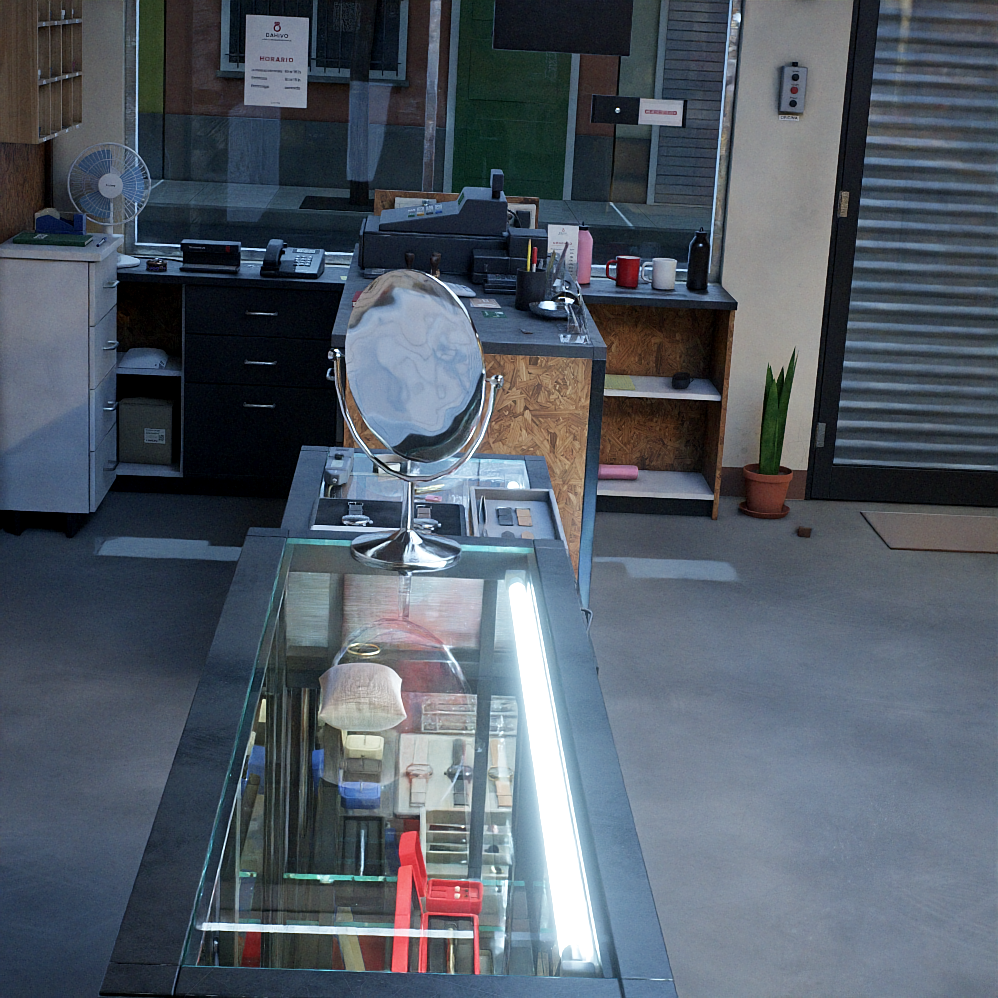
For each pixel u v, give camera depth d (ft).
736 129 20.772
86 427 18.604
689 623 17.356
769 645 16.879
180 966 3.776
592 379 13.514
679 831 12.991
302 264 20.193
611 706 15.216
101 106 20.440
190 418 20.288
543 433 13.605
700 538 20.129
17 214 19.162
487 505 9.069
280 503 20.562
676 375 20.917
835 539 20.380
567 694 5.354
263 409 20.293
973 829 13.278
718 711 15.237
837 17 20.493
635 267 20.693
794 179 20.943
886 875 12.496
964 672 16.461
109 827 12.558
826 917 11.870
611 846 4.409
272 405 20.183
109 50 20.287
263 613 5.891
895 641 17.175
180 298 20.982
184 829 4.371
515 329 13.944
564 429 13.603
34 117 17.378
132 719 14.397
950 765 14.395
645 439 21.619
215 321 20.021
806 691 15.792
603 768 4.854
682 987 10.929
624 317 21.234
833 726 15.052
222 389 20.218
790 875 12.421
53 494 18.770
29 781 13.195
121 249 20.858
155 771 13.483
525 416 13.566
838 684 15.998
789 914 11.884
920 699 15.752
